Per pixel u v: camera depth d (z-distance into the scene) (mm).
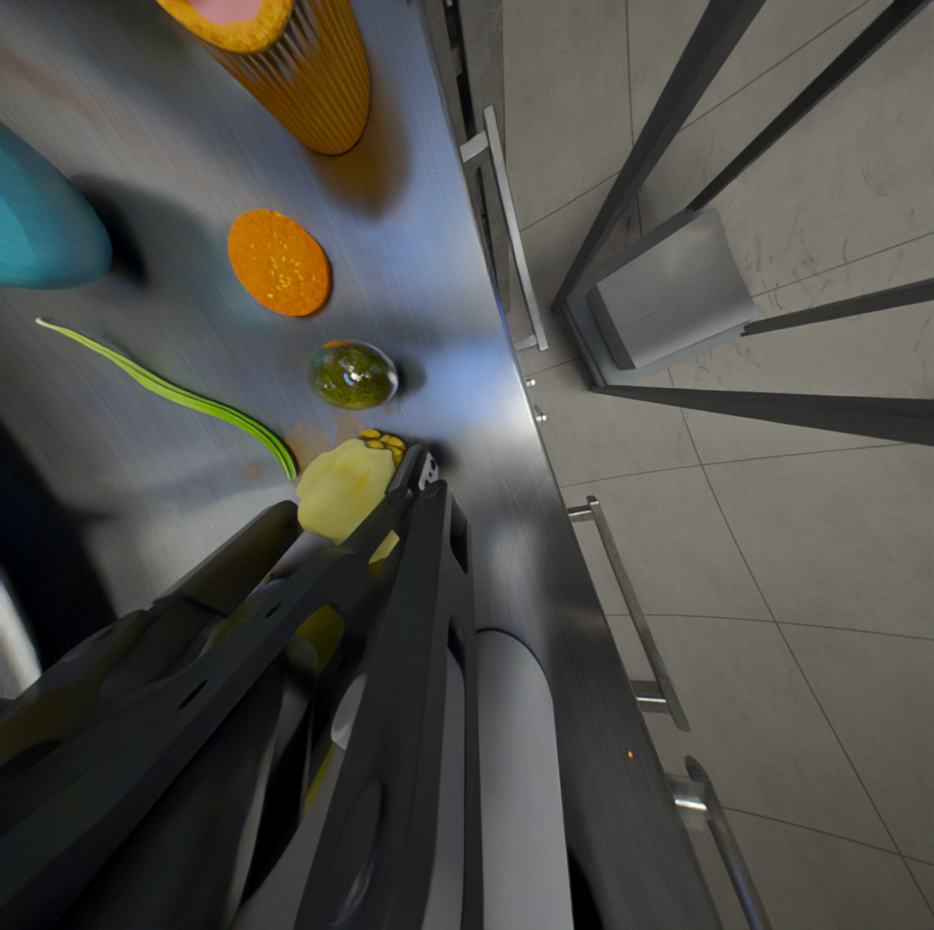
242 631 58
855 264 843
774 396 357
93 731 63
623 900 148
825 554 948
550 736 126
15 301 155
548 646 141
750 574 986
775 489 938
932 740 985
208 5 92
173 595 94
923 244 828
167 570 168
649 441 967
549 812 110
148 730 51
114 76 134
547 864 102
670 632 1056
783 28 815
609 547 218
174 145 134
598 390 882
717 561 995
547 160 903
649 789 141
